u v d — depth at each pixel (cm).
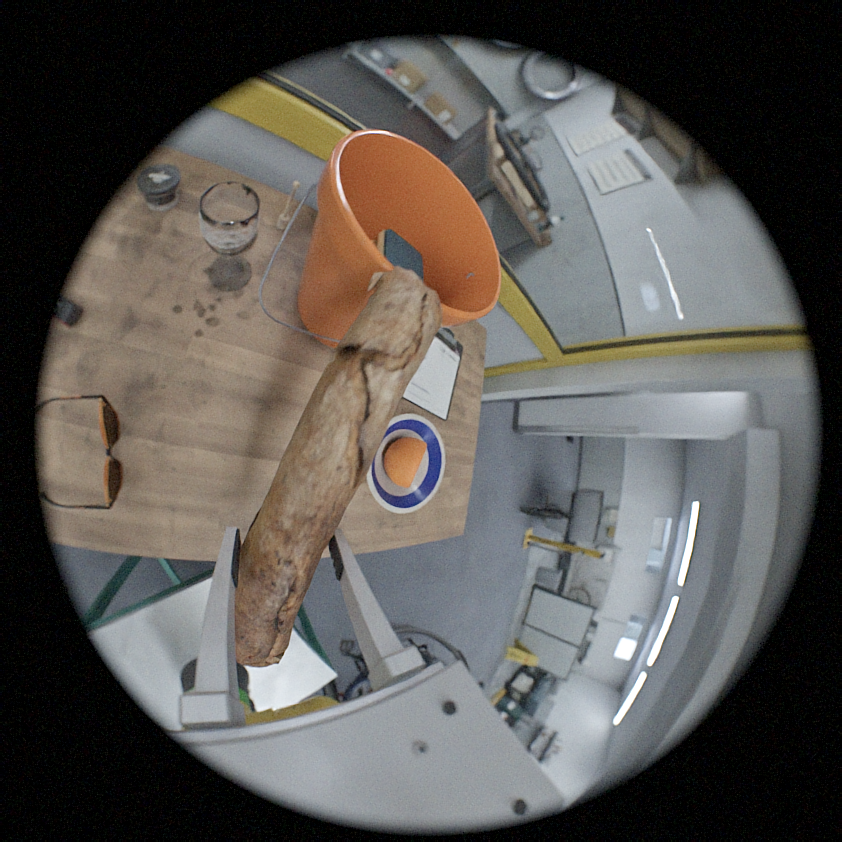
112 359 14.1
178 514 21.7
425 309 12.3
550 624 310.7
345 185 18.4
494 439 227.8
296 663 35.3
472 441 68.8
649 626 314.1
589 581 461.5
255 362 29.9
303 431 11.0
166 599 20.3
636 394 87.4
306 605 101.8
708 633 64.7
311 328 33.4
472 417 68.6
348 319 26.1
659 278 66.3
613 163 72.9
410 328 11.5
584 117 81.0
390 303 11.4
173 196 13.3
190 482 23.3
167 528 20.2
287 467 10.7
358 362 11.2
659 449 405.0
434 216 27.6
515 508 271.2
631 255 75.9
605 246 86.5
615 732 176.5
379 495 39.0
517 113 129.6
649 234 66.7
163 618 19.0
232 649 5.7
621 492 460.5
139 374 17.4
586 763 139.2
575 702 295.4
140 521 17.3
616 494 469.1
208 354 24.6
